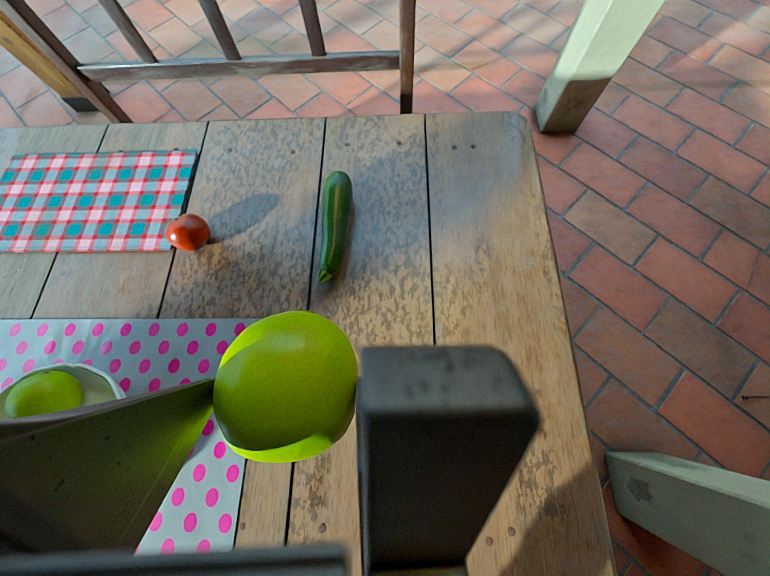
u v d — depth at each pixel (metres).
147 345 0.468
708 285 1.260
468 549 0.055
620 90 1.626
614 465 1.026
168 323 0.478
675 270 1.287
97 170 0.581
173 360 0.458
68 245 0.529
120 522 0.089
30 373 0.411
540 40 1.777
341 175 0.497
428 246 0.505
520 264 0.487
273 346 0.126
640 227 1.359
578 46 1.210
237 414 0.117
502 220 0.514
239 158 0.582
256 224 0.532
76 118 1.732
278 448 0.119
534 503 0.381
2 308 0.501
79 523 0.077
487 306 0.467
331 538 0.379
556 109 1.422
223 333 0.469
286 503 0.393
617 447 1.083
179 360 0.458
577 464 0.393
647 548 0.986
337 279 0.492
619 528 1.007
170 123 0.621
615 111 1.581
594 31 1.114
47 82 1.581
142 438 0.097
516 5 1.891
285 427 0.118
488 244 0.501
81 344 0.473
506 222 0.513
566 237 1.359
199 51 1.876
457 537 0.051
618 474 1.008
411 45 0.835
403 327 0.462
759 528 0.610
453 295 0.475
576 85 1.309
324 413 0.125
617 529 1.006
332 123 0.601
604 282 1.283
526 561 0.363
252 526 0.386
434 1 1.935
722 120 1.532
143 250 0.523
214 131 0.607
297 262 0.505
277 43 1.868
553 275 0.478
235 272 0.504
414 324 0.463
